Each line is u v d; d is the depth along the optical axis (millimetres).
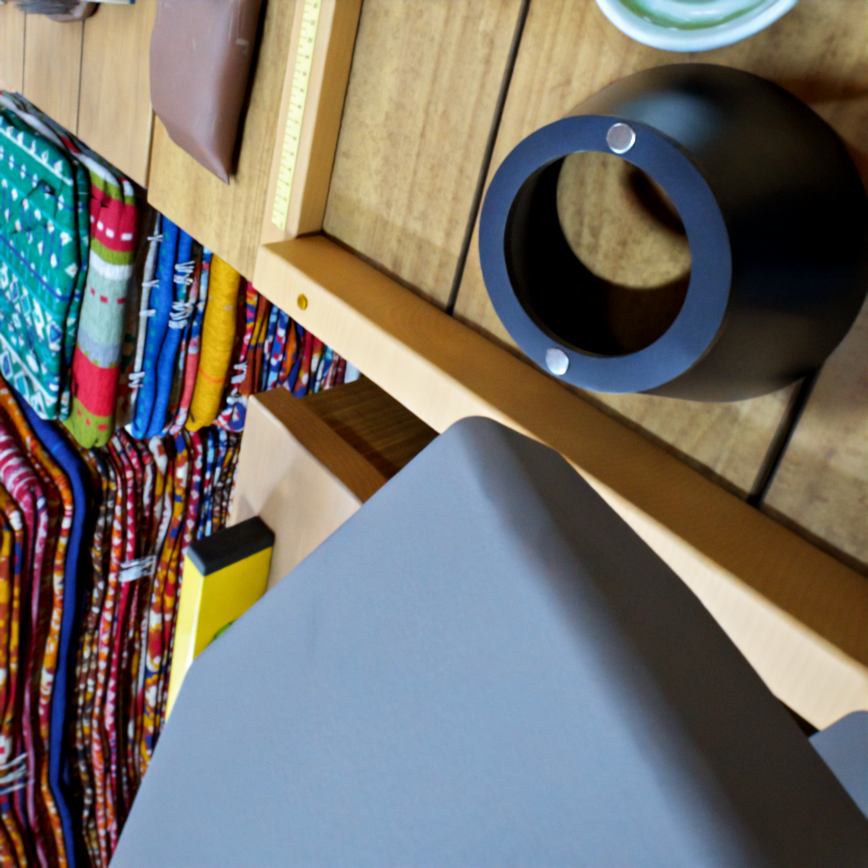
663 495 300
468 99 394
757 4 274
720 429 312
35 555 1156
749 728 57
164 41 538
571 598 61
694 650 64
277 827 70
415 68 420
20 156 1048
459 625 68
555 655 58
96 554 1218
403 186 435
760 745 56
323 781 69
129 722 1455
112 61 746
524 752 55
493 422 94
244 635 101
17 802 1319
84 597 1249
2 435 1217
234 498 529
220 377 1082
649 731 50
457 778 58
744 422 305
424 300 427
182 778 88
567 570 64
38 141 1013
